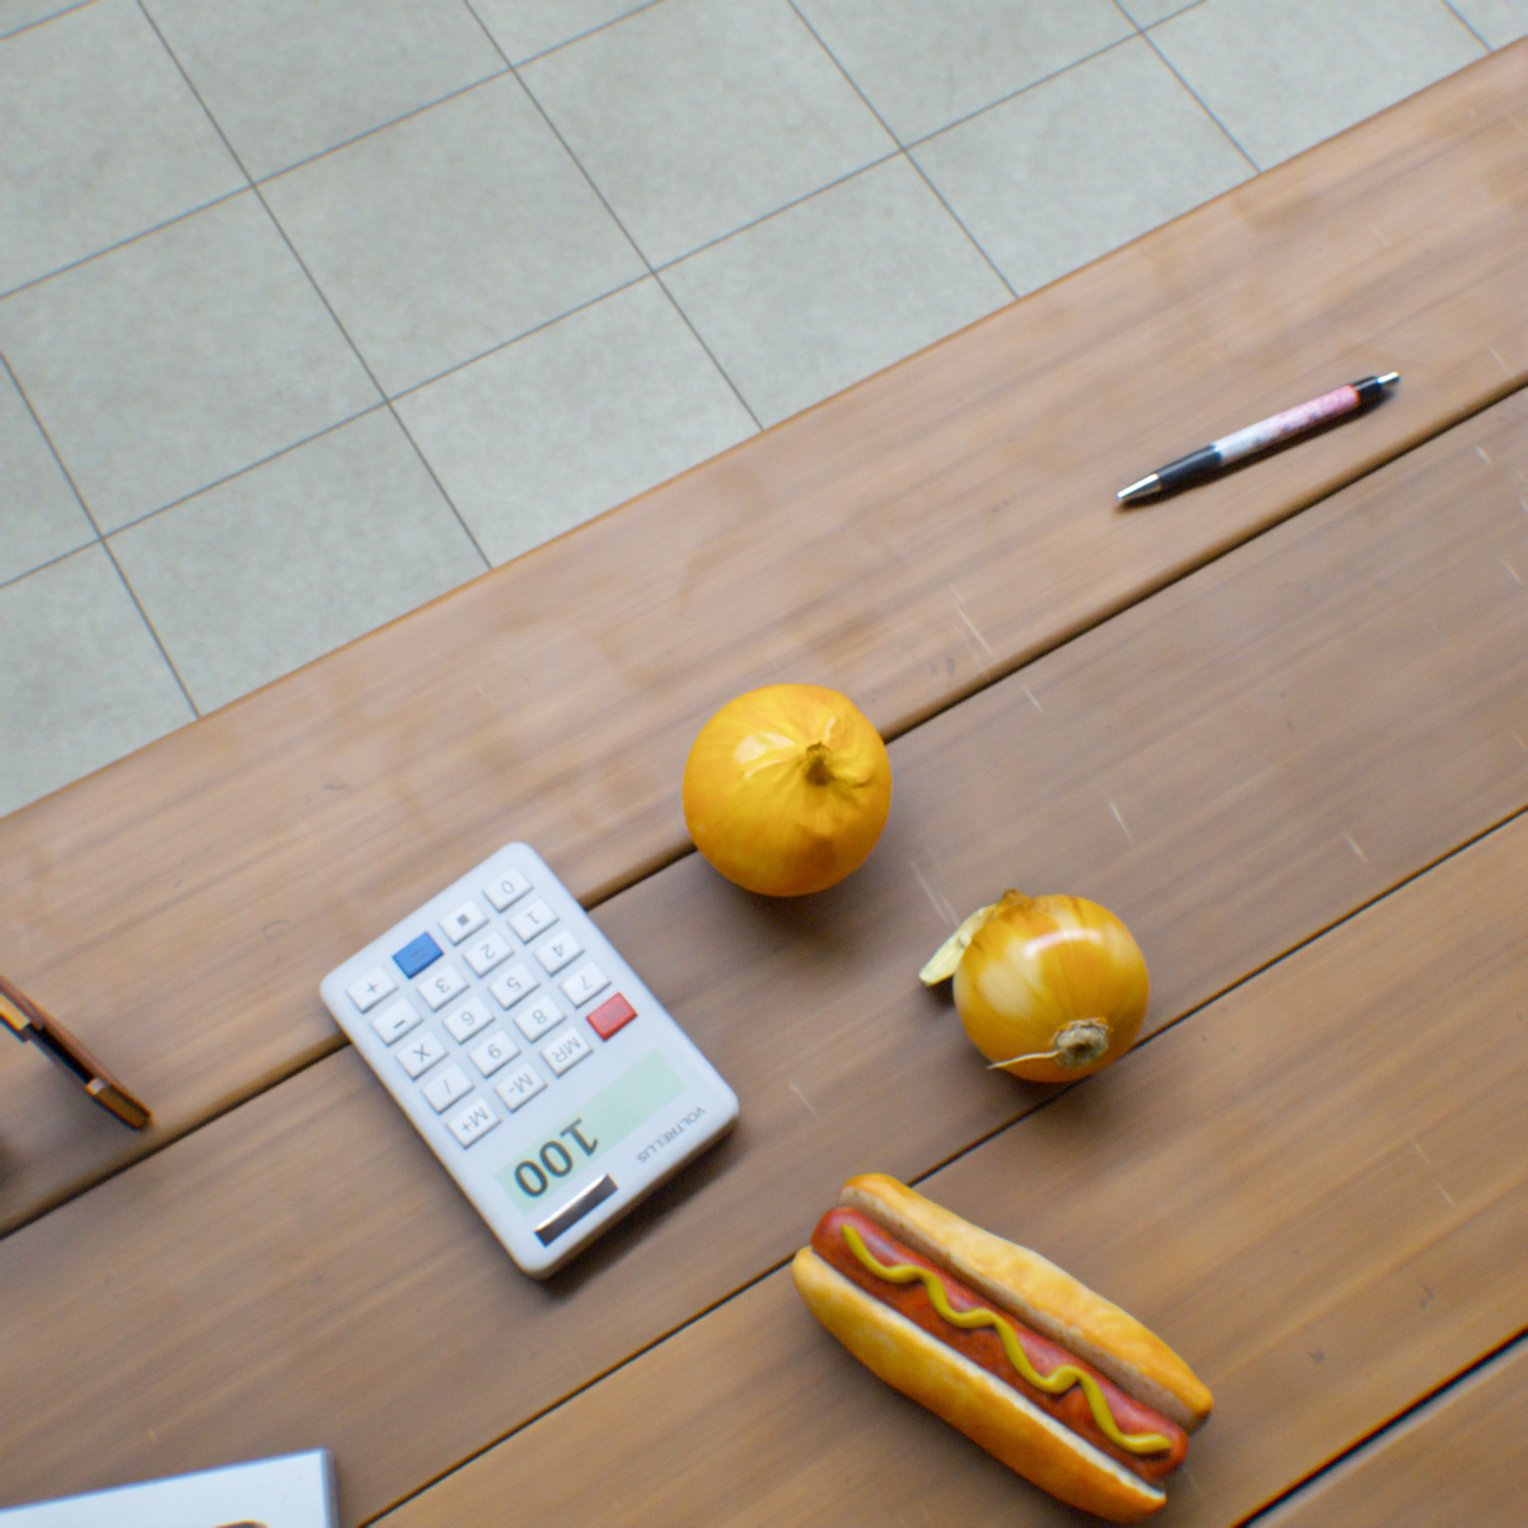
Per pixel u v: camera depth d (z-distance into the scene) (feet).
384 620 6.154
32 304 6.590
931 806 2.697
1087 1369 2.277
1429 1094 2.550
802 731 2.459
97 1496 2.291
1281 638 2.802
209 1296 2.437
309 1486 2.297
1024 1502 2.354
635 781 2.706
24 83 6.941
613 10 7.104
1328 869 2.668
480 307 6.609
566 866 2.657
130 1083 2.537
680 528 2.860
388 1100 2.532
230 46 7.018
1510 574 2.845
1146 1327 2.433
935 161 6.863
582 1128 2.459
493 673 2.767
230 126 6.884
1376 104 6.972
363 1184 2.491
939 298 6.644
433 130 6.890
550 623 2.798
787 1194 2.491
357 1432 2.377
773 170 6.841
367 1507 2.346
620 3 7.117
